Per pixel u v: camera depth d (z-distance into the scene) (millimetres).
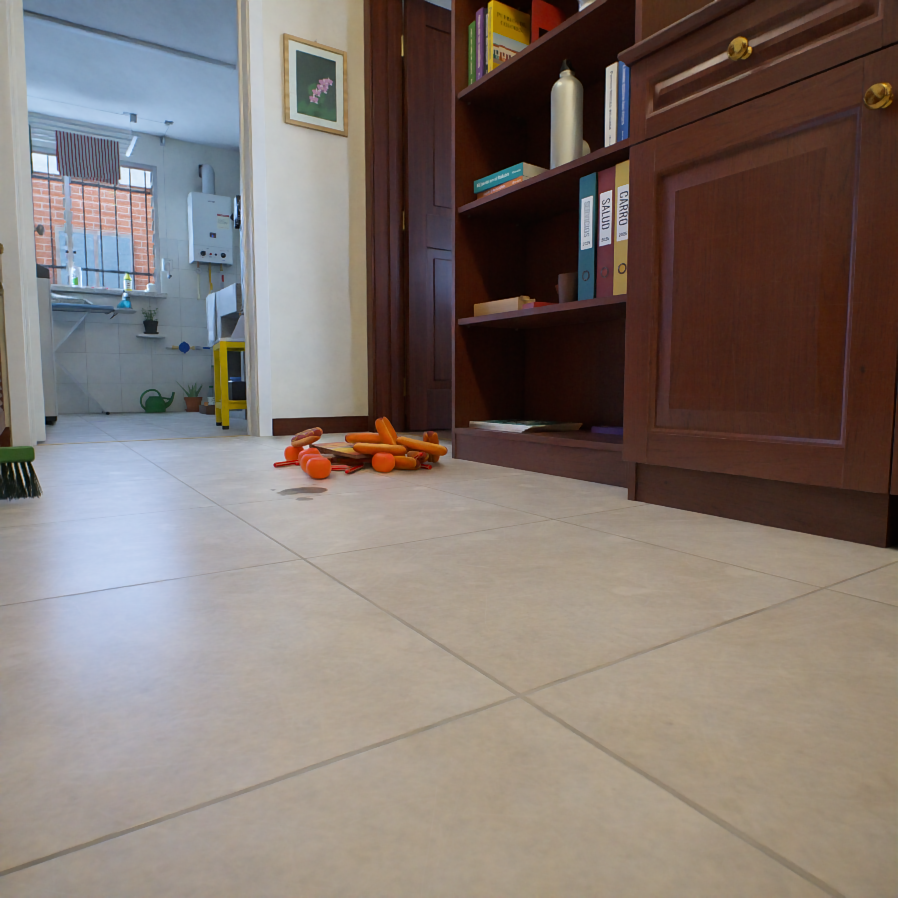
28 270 2462
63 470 1722
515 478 1571
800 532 993
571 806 348
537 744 408
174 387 5610
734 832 326
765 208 988
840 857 308
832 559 838
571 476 1568
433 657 540
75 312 5147
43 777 372
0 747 403
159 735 418
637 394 1217
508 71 1723
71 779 370
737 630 597
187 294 5609
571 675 506
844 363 910
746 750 400
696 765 385
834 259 911
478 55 1861
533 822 335
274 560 839
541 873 300
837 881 293
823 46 902
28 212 2447
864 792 358
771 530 1007
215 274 5726
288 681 496
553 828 330
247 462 1899
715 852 312
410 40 2956
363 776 375
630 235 1210
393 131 2980
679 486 1176
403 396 3136
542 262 2020
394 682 494
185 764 386
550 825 333
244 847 316
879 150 850
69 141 4709
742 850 314
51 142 4964
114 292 5186
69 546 910
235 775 375
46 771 378
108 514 1136
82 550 888
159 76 4328
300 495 1332
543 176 1603
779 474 992
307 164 2879
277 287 2848
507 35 1823
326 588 723
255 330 2809
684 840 321
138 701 463
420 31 2980
